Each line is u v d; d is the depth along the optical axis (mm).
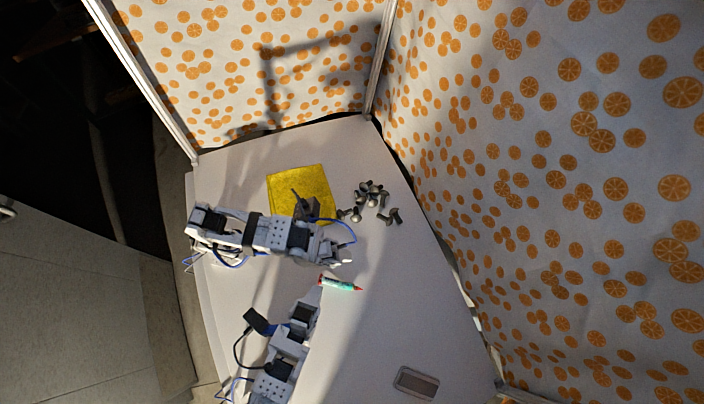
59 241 471
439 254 577
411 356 459
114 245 727
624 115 159
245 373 409
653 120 137
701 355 106
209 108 530
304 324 315
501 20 256
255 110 622
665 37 103
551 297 302
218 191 595
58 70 1948
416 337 479
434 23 367
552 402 283
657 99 127
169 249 1200
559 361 294
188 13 322
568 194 255
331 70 598
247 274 509
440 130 486
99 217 1210
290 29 438
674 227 130
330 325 479
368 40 536
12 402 213
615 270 194
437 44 388
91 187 1297
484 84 332
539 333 324
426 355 461
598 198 213
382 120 740
